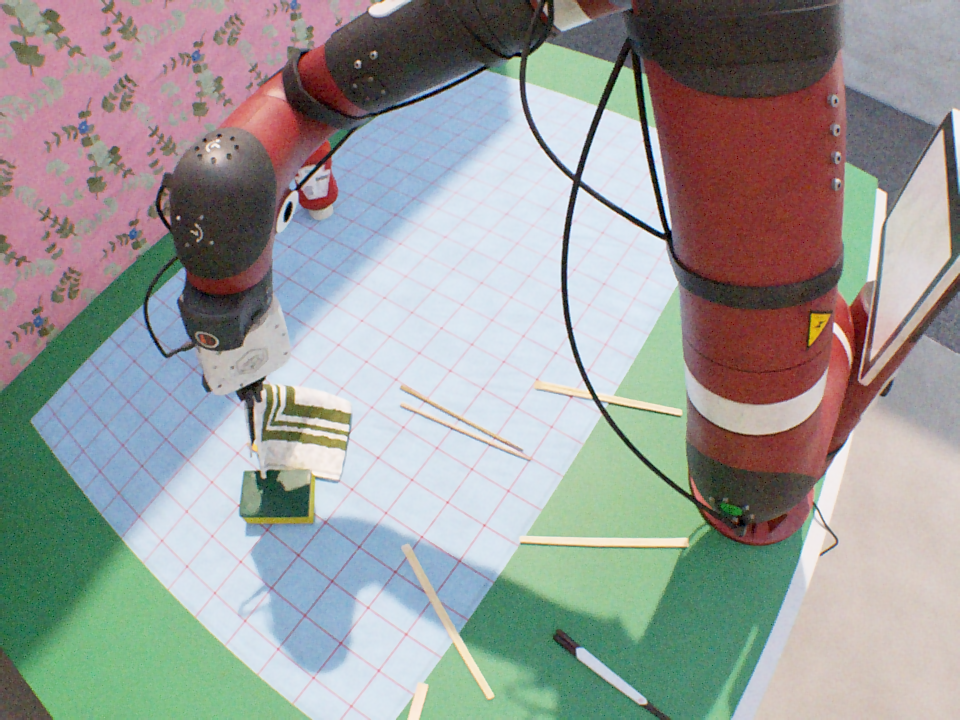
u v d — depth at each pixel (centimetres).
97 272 96.7
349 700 61.0
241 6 94.9
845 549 150.5
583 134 129.1
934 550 147.6
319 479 78.7
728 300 29.8
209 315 45.8
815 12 19.2
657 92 25.6
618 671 63.7
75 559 68.4
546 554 73.1
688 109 24.6
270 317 55.9
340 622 67.0
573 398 87.2
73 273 91.3
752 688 61.3
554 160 35.8
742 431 36.2
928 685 124.5
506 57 42.0
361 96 45.6
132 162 92.7
